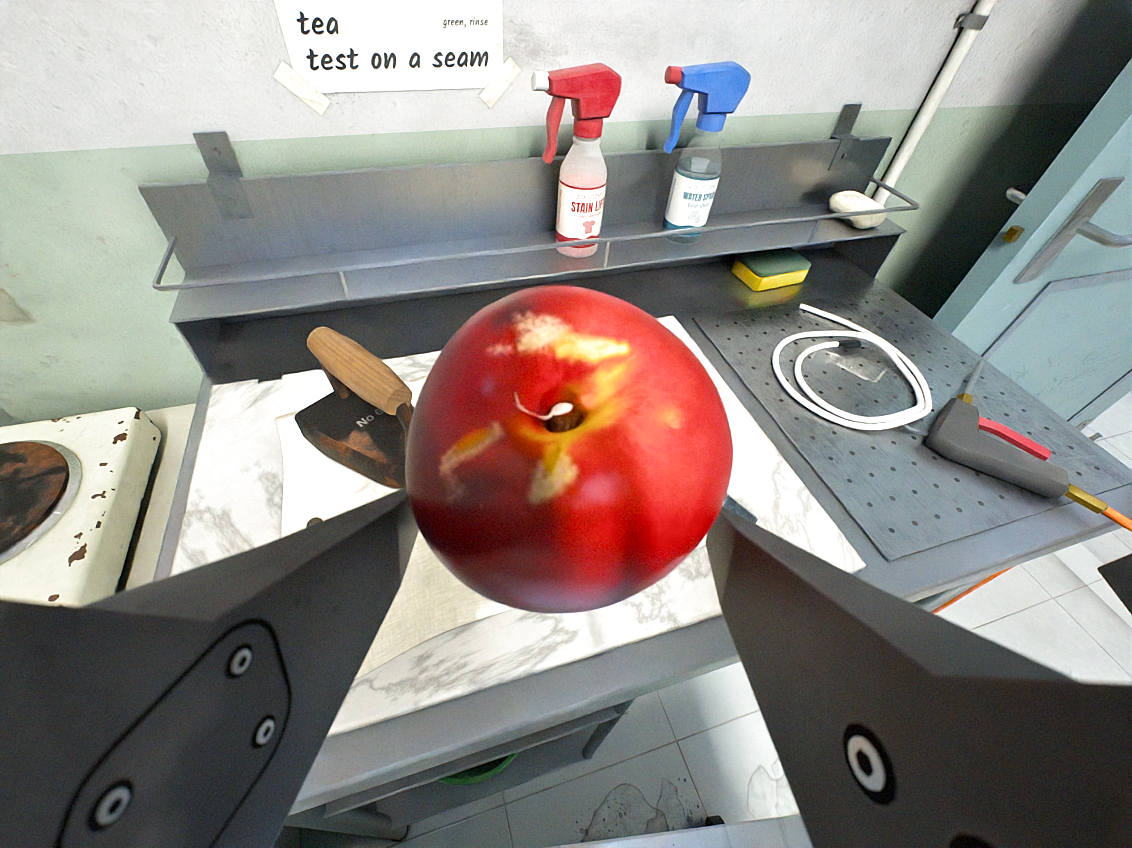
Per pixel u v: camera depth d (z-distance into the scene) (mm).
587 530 74
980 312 748
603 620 374
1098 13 673
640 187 642
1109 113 556
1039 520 469
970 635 58
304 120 502
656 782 1041
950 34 634
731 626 92
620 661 366
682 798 1024
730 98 527
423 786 882
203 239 536
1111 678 1224
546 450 80
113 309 582
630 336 91
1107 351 1002
